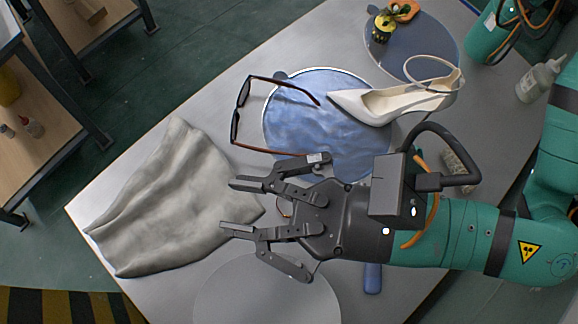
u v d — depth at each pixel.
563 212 0.329
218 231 0.651
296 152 0.724
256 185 0.390
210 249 0.652
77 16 1.617
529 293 0.415
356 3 0.858
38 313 0.640
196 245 0.635
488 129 0.769
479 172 0.210
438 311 0.644
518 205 0.348
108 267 0.635
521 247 0.294
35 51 1.543
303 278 0.347
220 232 0.653
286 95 0.762
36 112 1.438
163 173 0.679
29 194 1.355
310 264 0.360
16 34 0.797
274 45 0.803
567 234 0.275
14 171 1.345
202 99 0.753
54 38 1.324
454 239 0.315
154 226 0.638
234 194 0.683
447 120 0.769
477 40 0.777
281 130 0.737
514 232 0.299
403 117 0.764
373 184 0.238
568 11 2.081
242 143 0.727
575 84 0.261
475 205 0.330
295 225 0.363
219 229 0.652
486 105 0.789
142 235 0.631
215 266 0.650
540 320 0.344
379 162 0.241
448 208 0.328
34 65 0.950
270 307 0.590
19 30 0.801
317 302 0.596
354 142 0.737
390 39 0.825
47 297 0.734
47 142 1.396
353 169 0.720
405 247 0.317
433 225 0.320
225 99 0.755
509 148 0.758
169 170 0.676
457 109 0.779
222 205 0.670
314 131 0.740
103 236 0.623
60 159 1.390
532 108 0.798
